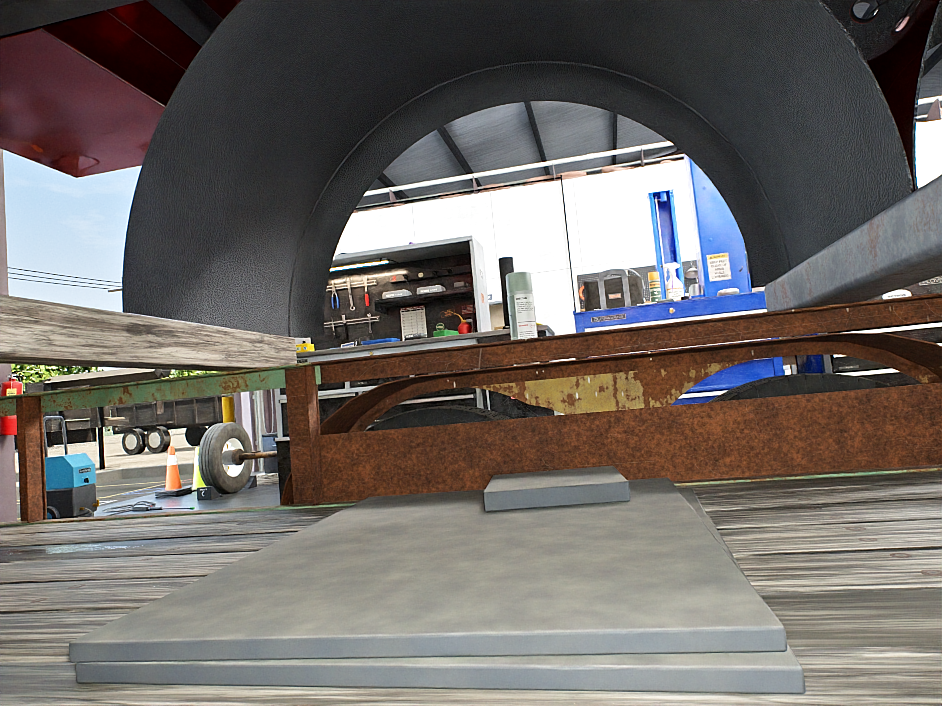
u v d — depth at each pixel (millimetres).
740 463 1334
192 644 542
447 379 1711
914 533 801
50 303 980
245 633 545
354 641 515
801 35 1000
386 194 12393
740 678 439
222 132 1282
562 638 484
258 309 1568
